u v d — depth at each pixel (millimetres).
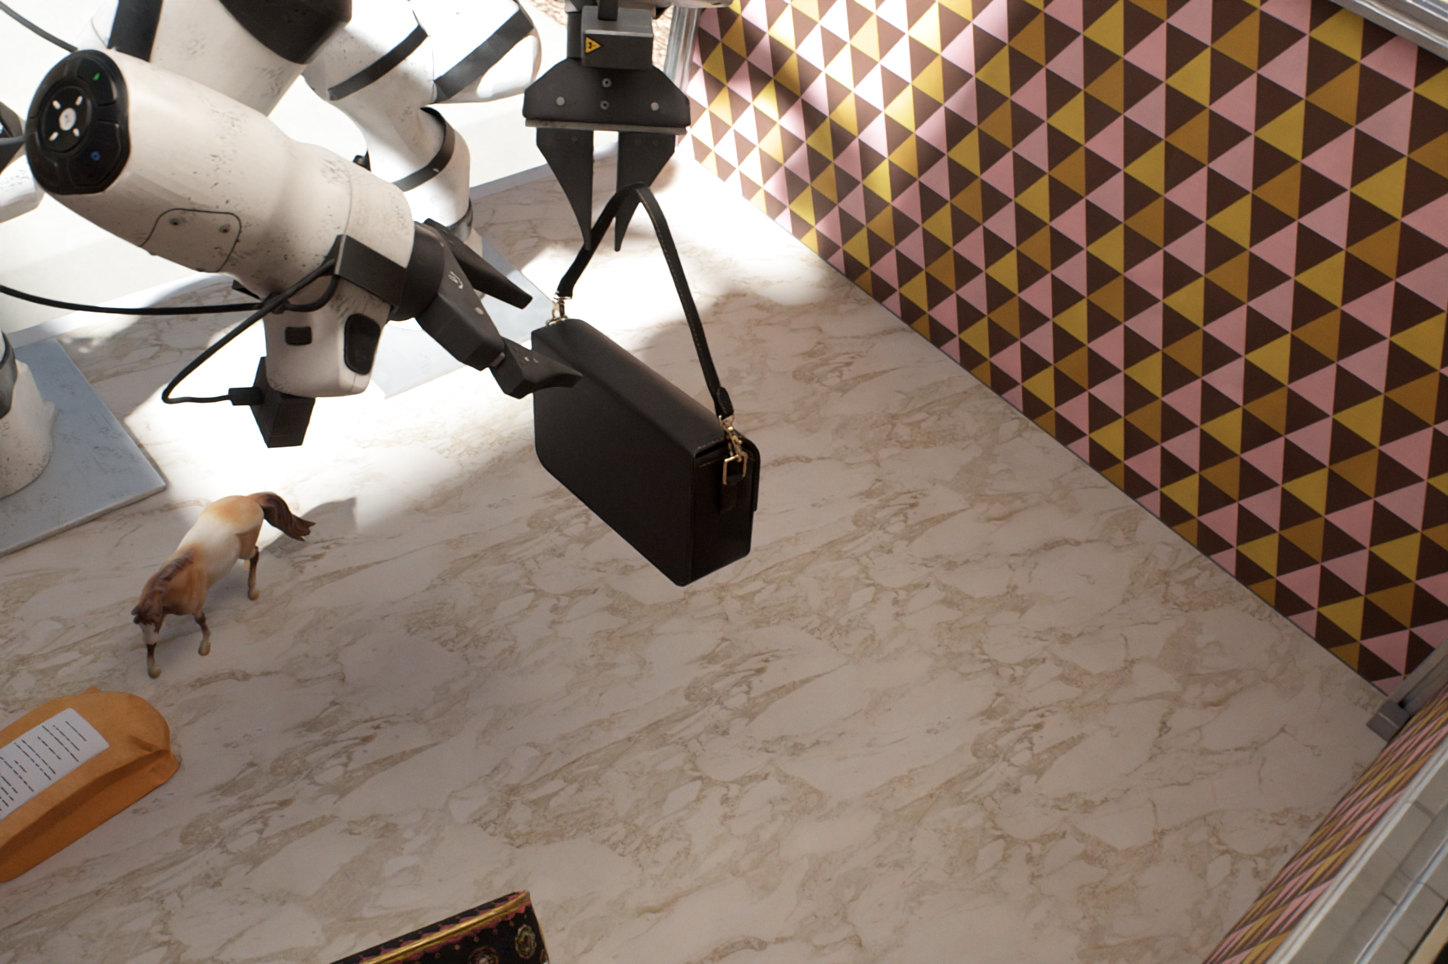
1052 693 1323
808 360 1636
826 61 1645
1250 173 1280
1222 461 1438
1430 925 448
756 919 1095
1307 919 463
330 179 652
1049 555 1464
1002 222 1536
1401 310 1222
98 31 640
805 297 1729
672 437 873
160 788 1085
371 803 1108
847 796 1195
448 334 737
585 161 882
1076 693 1329
